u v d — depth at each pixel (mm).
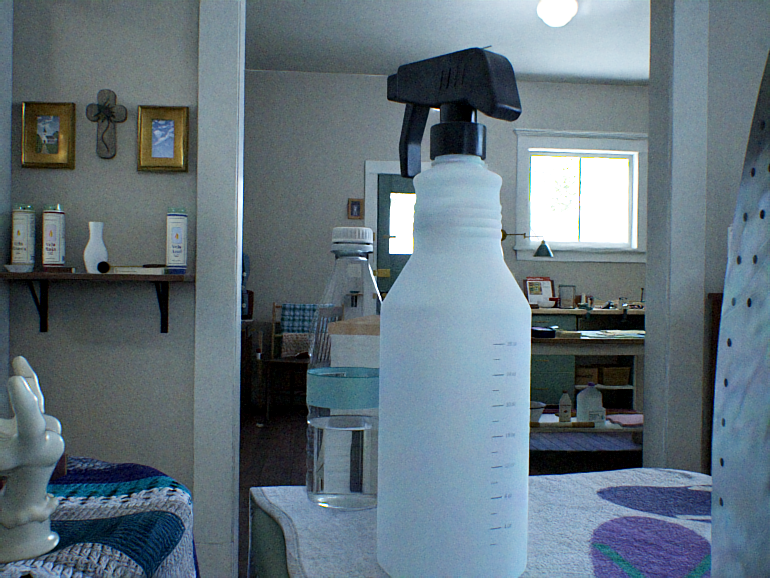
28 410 753
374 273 6399
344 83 6406
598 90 6633
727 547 305
